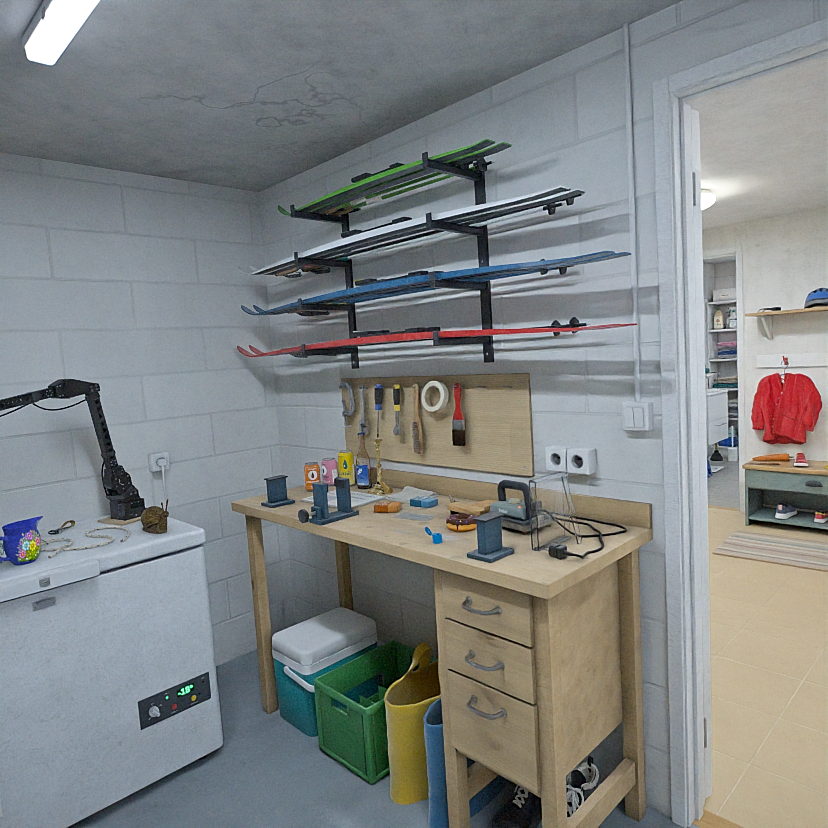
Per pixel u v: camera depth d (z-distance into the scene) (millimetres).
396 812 1894
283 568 3148
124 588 1969
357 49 1679
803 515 4423
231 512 2938
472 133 2046
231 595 2946
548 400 1947
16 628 1760
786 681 2465
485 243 2038
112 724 1951
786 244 4435
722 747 2094
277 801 1974
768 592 3323
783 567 3662
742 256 4651
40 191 2348
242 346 2961
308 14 1493
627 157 1662
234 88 1867
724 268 7161
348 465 2545
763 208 4172
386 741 2093
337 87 1907
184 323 2758
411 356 2369
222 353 2889
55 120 2010
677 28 1550
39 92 1805
